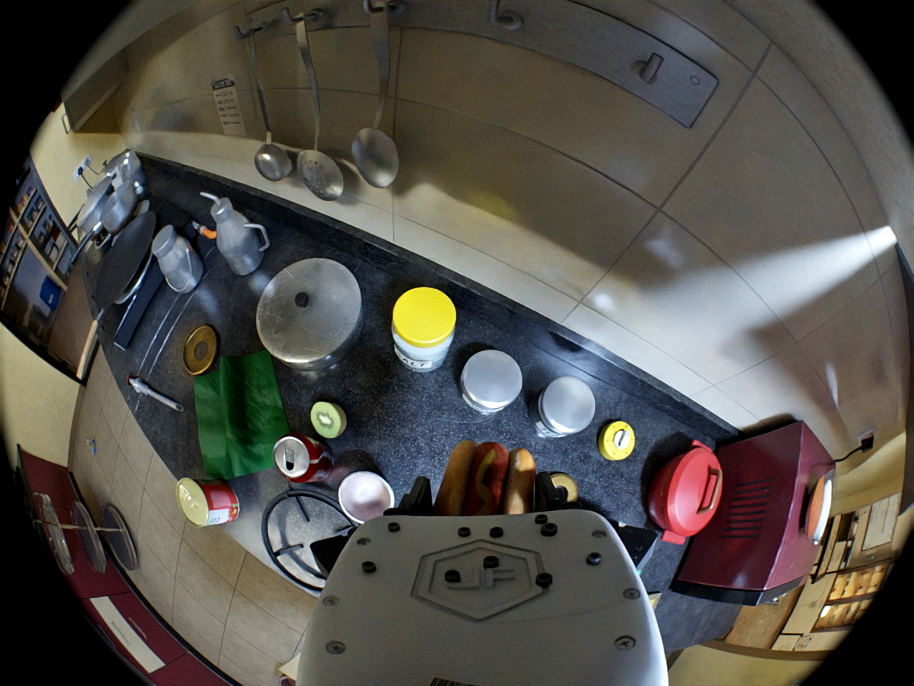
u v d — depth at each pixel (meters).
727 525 0.363
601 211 0.301
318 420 0.421
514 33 0.156
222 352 0.449
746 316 0.290
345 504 0.361
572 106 0.214
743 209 0.196
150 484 0.801
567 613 0.052
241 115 0.332
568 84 0.196
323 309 0.461
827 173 0.086
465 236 0.432
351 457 0.435
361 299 0.489
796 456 0.275
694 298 0.324
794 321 0.236
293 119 0.329
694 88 0.128
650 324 0.405
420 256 0.510
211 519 0.263
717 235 0.240
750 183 0.170
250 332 0.476
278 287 0.462
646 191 0.252
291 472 0.317
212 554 0.792
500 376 0.471
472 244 0.440
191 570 0.678
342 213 0.498
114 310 0.329
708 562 0.343
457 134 0.292
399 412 0.477
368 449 0.445
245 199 0.546
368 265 0.568
